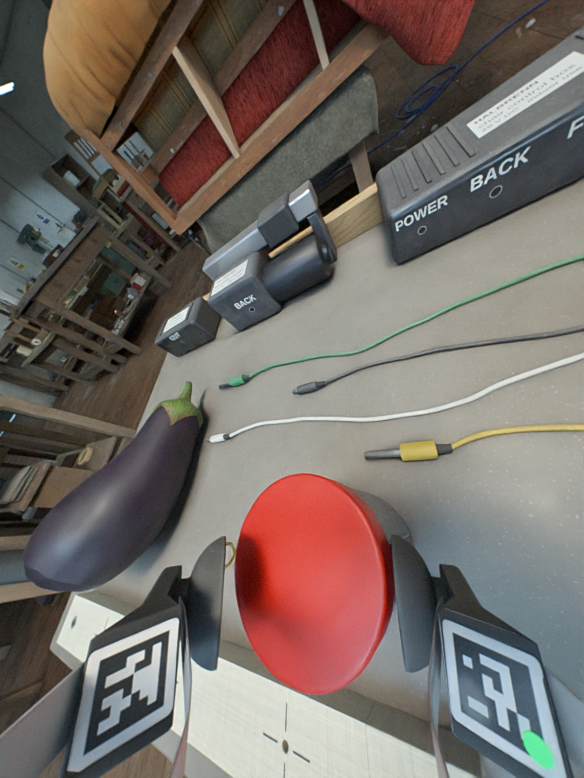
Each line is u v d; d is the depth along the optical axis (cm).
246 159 106.7
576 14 111.0
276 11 84.9
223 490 26.6
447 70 154.5
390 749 11.2
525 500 13.6
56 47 81.8
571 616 11.2
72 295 303.0
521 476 14.1
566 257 18.0
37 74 386.5
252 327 38.9
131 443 27.1
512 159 18.7
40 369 386.3
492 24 148.1
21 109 420.2
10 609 158.9
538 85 19.0
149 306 325.0
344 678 7.5
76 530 20.8
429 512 15.7
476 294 20.5
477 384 17.4
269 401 28.9
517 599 12.2
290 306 35.5
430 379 19.5
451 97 138.4
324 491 10.4
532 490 13.6
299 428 24.6
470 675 5.4
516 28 132.3
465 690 5.4
